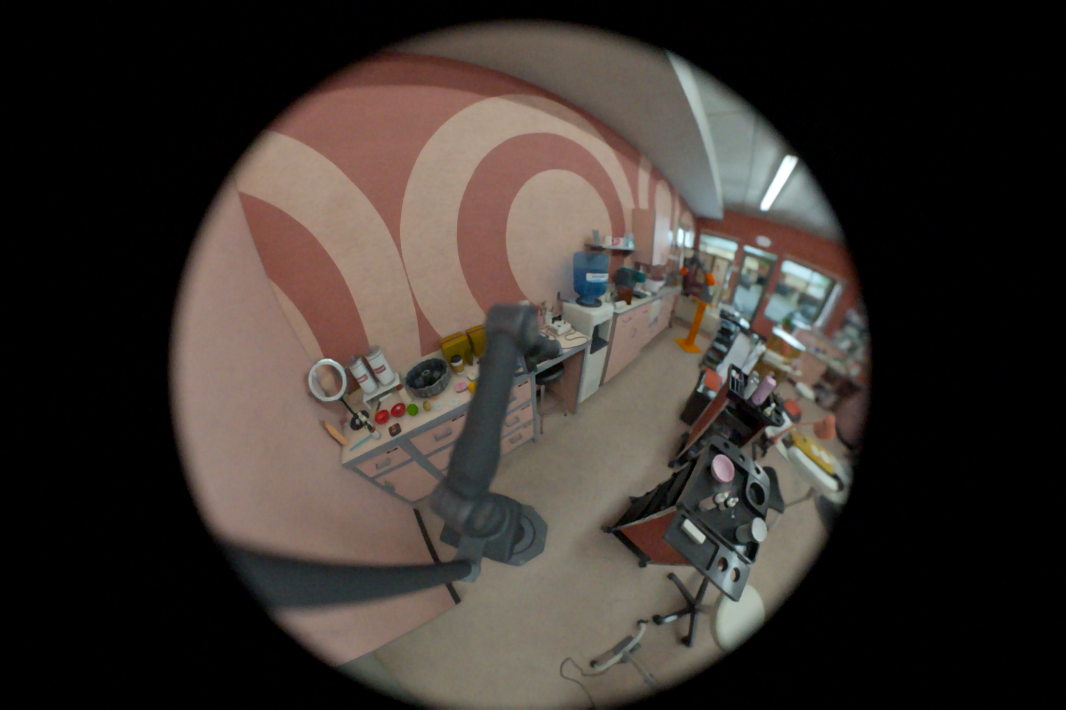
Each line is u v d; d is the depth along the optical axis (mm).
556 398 1927
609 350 1630
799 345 824
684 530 298
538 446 1530
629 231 1549
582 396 1764
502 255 1043
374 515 594
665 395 1767
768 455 810
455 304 1046
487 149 588
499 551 370
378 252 645
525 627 454
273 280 344
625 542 757
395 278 768
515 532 430
